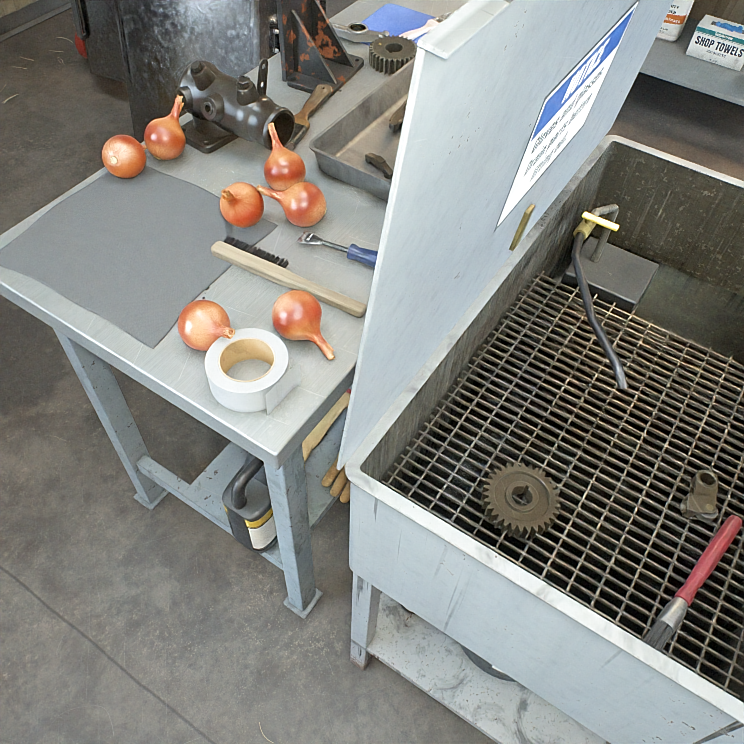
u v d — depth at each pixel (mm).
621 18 840
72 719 1527
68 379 2094
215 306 991
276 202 1242
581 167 1284
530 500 990
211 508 1587
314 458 1676
